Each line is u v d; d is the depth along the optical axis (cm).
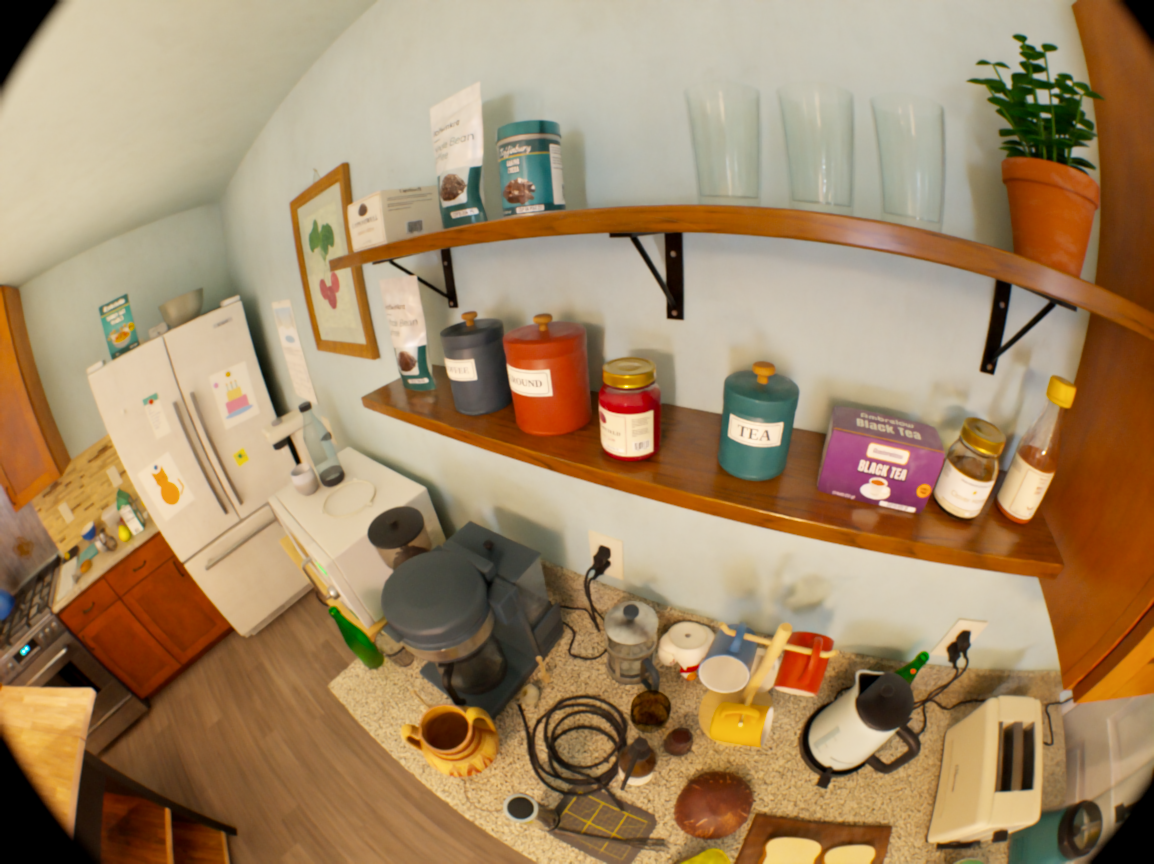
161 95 33.0
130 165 49.3
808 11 24.5
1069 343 22.9
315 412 148.1
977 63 14.6
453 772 45.8
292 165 87.0
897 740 44.3
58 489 69.5
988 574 39.2
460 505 106.8
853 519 33.7
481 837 83.2
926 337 36.1
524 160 39.2
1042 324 25.2
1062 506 23.3
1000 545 24.5
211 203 143.3
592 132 46.2
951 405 36.9
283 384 165.2
